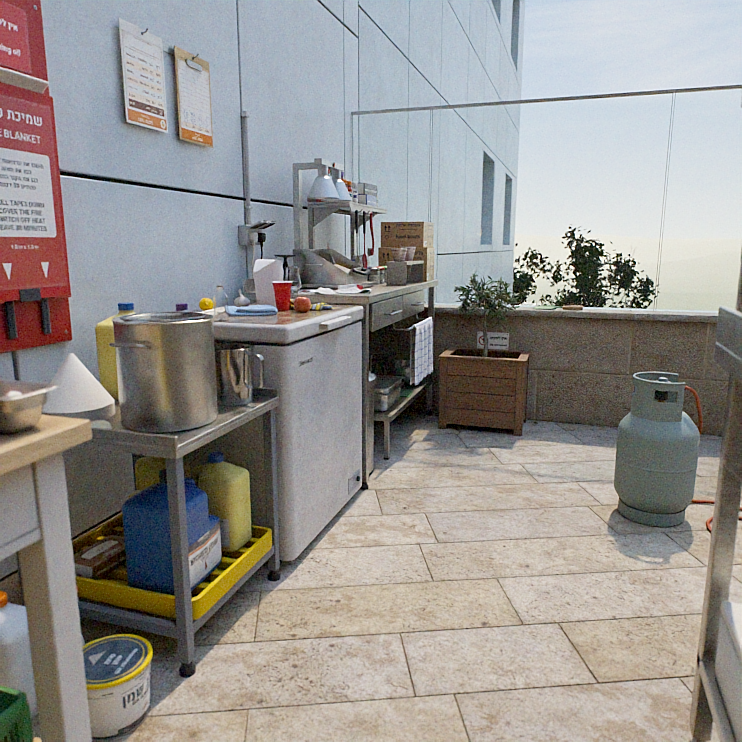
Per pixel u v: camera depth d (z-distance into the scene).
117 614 1.641
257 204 2.989
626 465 2.469
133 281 2.186
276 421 2.007
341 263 3.320
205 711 1.477
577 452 3.337
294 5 3.230
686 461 2.376
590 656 1.675
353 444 2.609
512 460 3.211
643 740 1.390
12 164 1.646
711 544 1.267
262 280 2.489
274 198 3.150
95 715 1.366
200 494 1.707
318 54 3.551
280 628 1.797
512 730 1.418
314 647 1.712
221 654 1.683
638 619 1.841
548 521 2.498
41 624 1.038
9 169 1.639
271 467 1.975
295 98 3.307
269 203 3.144
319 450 2.253
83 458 2.011
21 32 1.673
